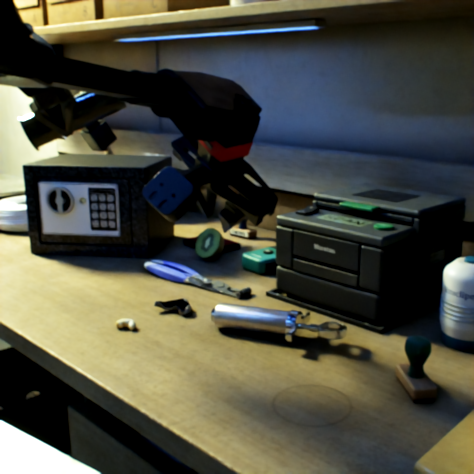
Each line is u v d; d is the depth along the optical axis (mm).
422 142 1048
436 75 1008
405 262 808
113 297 900
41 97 682
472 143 986
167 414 586
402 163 1027
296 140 1245
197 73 599
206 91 576
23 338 764
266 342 750
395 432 560
